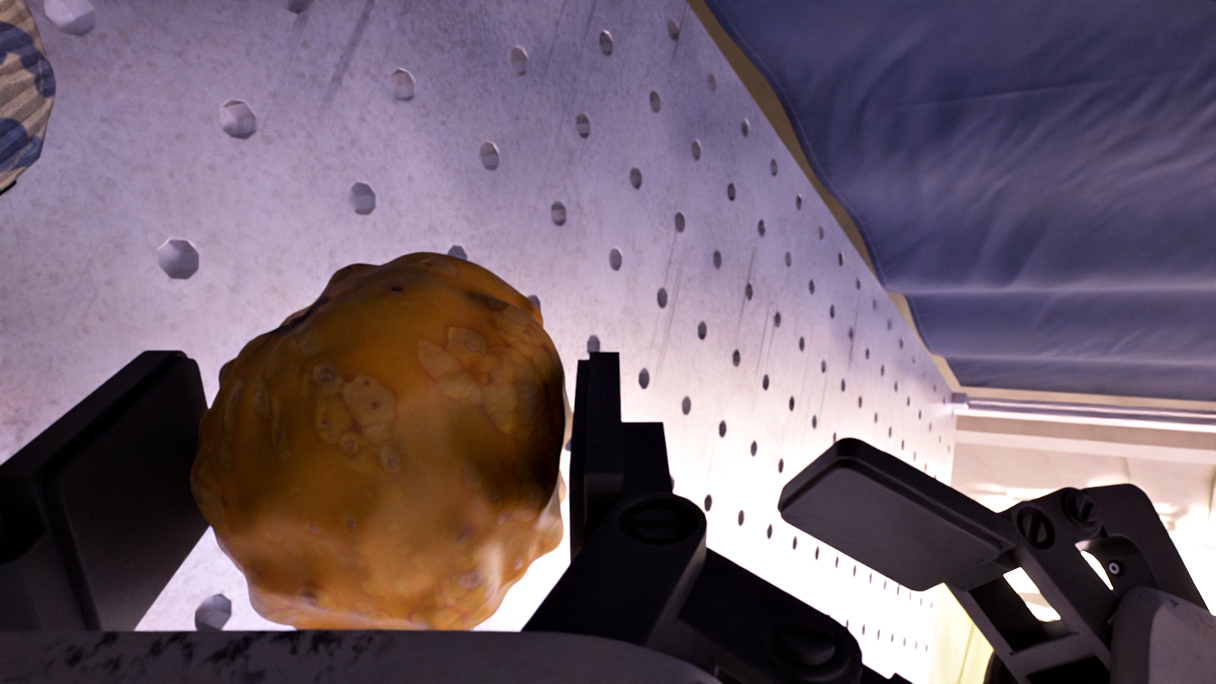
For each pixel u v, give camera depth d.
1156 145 0.541
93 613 0.109
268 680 0.064
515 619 0.377
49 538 0.102
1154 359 0.850
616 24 0.432
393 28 0.312
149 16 0.239
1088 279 0.711
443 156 0.334
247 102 0.265
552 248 0.393
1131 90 0.502
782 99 0.602
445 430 0.115
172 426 0.127
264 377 0.114
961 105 0.554
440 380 0.115
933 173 0.628
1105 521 0.188
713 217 0.525
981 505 0.165
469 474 0.117
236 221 0.262
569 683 0.065
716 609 0.091
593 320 0.421
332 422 0.108
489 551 0.126
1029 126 0.552
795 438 0.643
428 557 0.119
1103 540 0.189
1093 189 0.613
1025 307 0.829
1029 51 0.498
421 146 0.325
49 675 0.064
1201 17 0.445
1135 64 0.485
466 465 0.117
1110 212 0.637
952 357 1.015
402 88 0.326
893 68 0.542
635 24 0.447
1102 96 0.513
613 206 0.434
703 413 0.519
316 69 0.285
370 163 0.305
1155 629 0.158
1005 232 0.696
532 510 0.127
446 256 0.138
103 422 0.113
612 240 0.433
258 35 0.267
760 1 0.498
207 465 0.118
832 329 0.705
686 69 0.493
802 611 0.091
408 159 0.319
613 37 0.430
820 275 0.679
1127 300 0.769
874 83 0.560
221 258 0.259
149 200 0.240
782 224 0.614
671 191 0.482
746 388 0.569
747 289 0.578
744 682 0.085
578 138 0.408
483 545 0.123
